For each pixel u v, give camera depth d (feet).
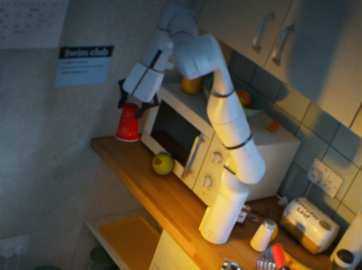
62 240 7.042
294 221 5.701
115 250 6.612
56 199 6.418
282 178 6.191
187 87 5.783
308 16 4.444
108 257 7.356
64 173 6.201
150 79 4.662
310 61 4.567
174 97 5.682
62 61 5.028
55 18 4.584
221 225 5.088
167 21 4.308
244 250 5.323
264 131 5.720
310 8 4.402
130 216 7.367
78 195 6.642
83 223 7.001
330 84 4.468
